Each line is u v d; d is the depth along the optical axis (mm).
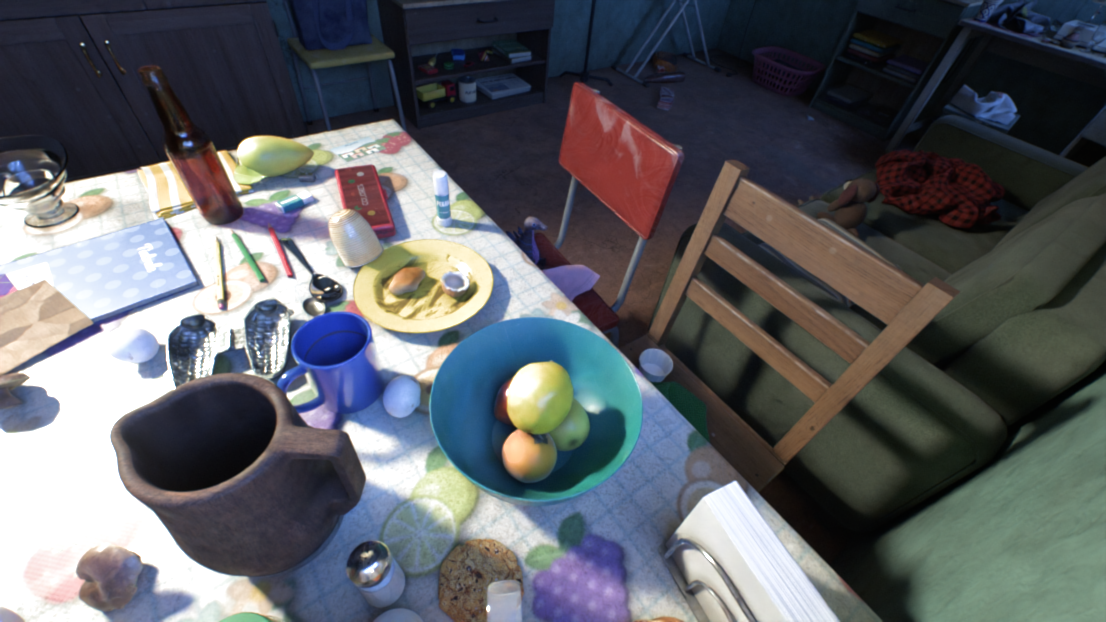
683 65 3751
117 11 1607
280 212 794
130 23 1630
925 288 630
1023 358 829
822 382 798
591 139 1049
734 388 1261
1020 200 1786
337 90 2555
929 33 2692
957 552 644
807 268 757
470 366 543
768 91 3525
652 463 540
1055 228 991
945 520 796
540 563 457
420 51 2673
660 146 891
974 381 906
